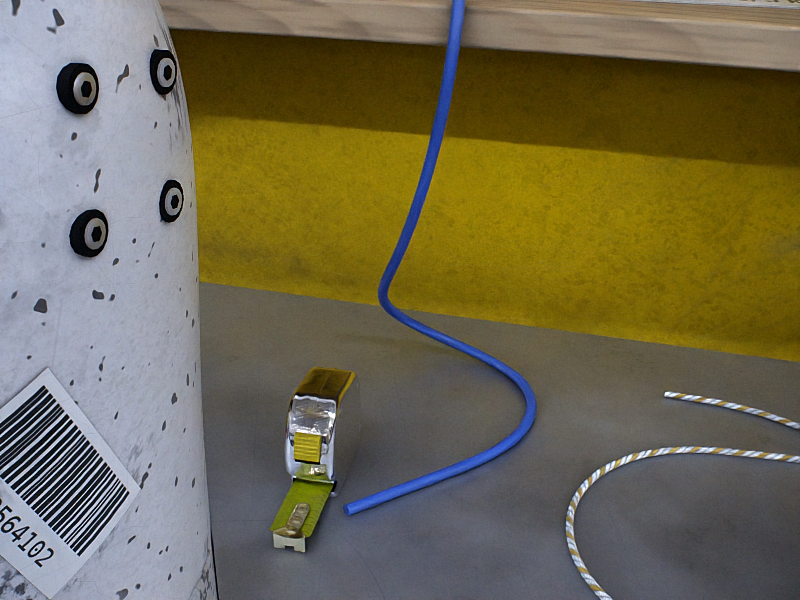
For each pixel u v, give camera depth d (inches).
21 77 3.52
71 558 4.43
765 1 16.59
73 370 4.08
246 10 17.06
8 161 3.54
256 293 25.87
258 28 17.15
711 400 21.02
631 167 22.78
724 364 22.67
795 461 19.12
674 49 15.38
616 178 23.00
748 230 22.66
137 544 4.83
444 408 20.92
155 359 4.60
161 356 4.66
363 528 17.36
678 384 21.86
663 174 22.64
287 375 22.10
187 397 5.12
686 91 21.69
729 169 22.17
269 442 19.73
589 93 22.30
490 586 16.06
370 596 15.83
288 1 16.79
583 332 24.98
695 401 21.15
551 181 23.47
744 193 22.31
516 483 18.57
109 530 4.59
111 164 3.93
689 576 16.27
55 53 3.62
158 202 4.32
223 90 24.80
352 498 18.13
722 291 23.48
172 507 5.10
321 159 24.89
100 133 3.85
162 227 4.40
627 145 22.58
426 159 17.09
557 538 17.15
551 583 16.13
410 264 25.50
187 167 4.69
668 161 22.48
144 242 4.27
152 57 4.14
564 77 22.30
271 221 26.09
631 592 15.94
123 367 4.36
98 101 3.81
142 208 4.19
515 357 22.91
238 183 25.86
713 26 15.07
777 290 23.08
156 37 4.24
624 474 18.84
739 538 17.14
